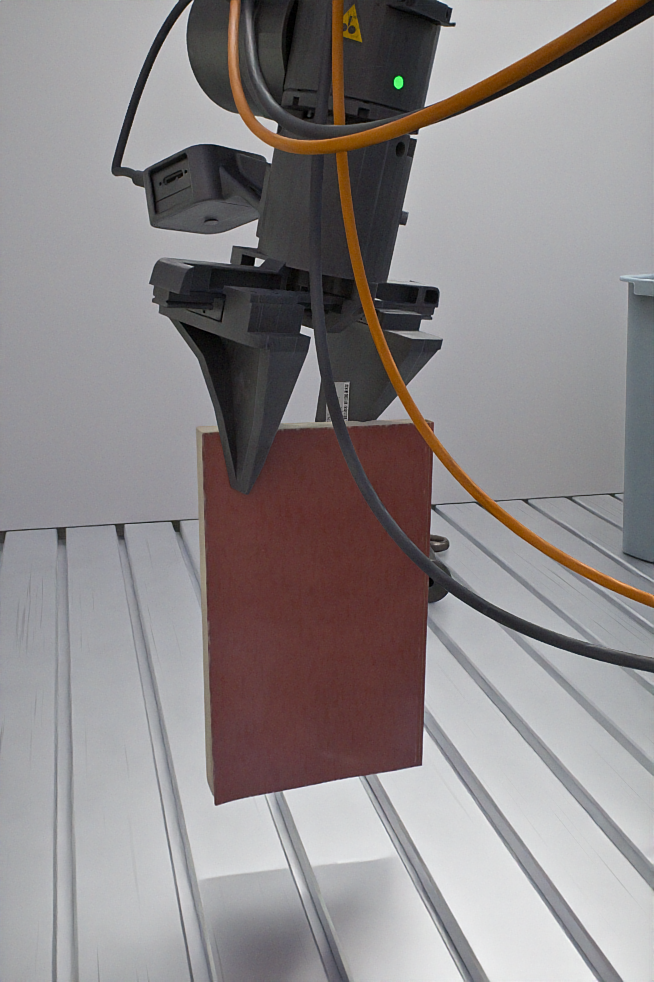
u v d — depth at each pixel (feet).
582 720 1.987
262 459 1.279
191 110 2.773
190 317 1.174
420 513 1.430
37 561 2.756
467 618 2.463
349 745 1.494
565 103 3.079
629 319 2.774
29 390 2.885
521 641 2.374
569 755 1.858
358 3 1.106
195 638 2.304
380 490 1.399
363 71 1.128
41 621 2.370
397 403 3.234
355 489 1.389
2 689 2.040
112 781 1.731
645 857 1.572
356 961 1.337
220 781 1.430
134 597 2.624
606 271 3.301
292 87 1.175
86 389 2.931
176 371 2.992
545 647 2.313
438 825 1.636
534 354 3.321
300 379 3.112
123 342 2.919
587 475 3.534
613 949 1.373
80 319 2.864
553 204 3.172
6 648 2.224
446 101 0.726
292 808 1.670
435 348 1.394
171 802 1.739
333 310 1.268
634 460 2.847
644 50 3.098
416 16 1.126
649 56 3.109
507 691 2.097
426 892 1.531
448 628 2.401
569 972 1.329
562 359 3.358
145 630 2.342
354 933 1.388
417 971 1.323
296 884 1.489
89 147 2.727
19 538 2.935
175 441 3.059
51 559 2.774
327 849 1.566
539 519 3.266
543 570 2.806
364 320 1.394
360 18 1.110
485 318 3.229
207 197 1.326
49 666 2.145
